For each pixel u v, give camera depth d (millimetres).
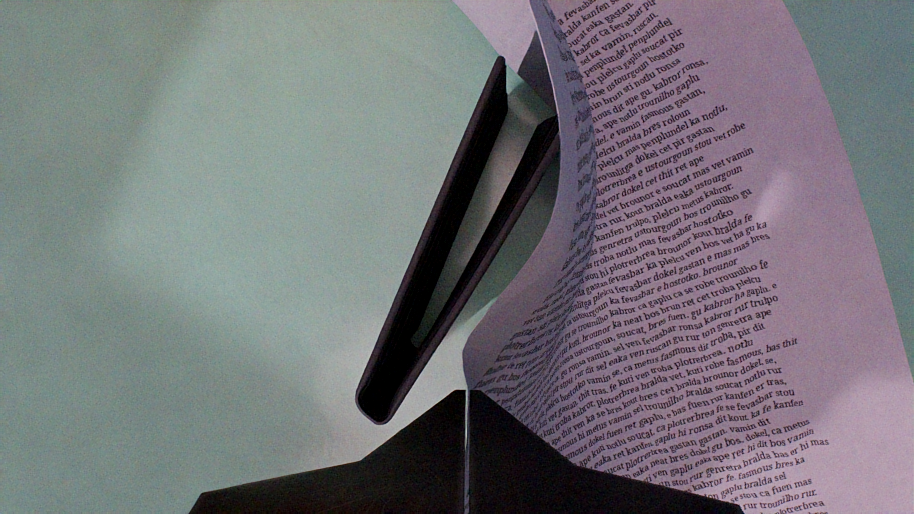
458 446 104
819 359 218
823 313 217
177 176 241
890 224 212
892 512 220
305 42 230
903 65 207
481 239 220
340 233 235
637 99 217
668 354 224
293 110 233
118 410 253
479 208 228
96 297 250
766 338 220
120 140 242
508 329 131
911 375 214
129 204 244
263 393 245
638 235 222
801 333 218
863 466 220
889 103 209
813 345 218
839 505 222
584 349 220
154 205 243
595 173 152
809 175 213
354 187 233
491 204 228
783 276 217
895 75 208
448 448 103
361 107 230
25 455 260
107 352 252
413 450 102
